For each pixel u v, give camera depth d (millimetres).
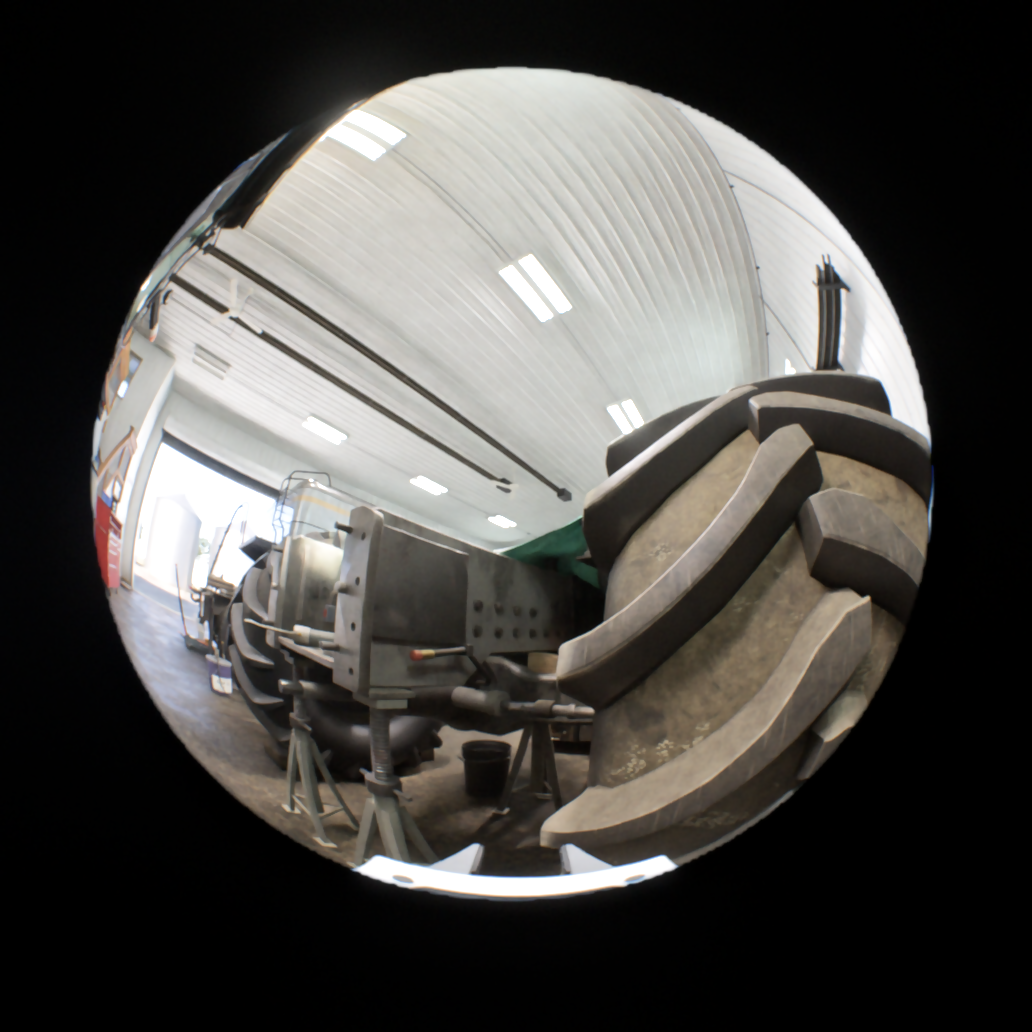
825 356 2059
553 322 5036
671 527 436
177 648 2123
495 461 9142
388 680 664
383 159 2304
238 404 6400
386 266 3968
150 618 2412
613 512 502
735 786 133
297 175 2054
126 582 2978
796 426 326
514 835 844
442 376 6230
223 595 2892
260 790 565
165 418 5098
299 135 591
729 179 1971
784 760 136
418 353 5650
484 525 13755
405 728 1668
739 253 3228
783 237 1857
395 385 6414
